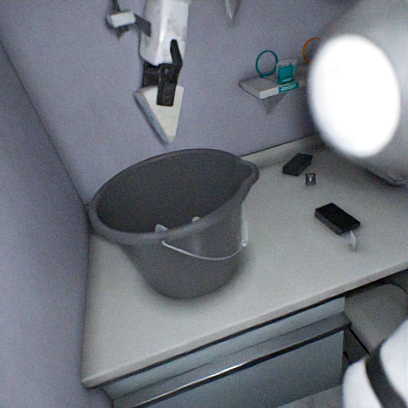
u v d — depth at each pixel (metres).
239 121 1.083
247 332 0.704
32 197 0.687
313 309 0.780
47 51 0.845
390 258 0.724
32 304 0.544
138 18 0.516
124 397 0.754
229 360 0.777
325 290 0.690
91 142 0.991
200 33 0.918
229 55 0.969
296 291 0.701
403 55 0.159
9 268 0.510
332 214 0.848
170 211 0.884
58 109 0.921
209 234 0.608
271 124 1.120
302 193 0.994
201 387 0.823
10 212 0.572
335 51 0.188
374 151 0.194
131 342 0.678
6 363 0.429
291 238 0.840
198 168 0.830
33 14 0.799
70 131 0.959
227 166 0.765
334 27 0.190
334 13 0.987
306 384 0.964
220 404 0.891
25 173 0.691
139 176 0.818
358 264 0.728
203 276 0.677
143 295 0.780
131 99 0.959
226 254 0.681
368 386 0.317
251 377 0.862
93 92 0.922
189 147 1.083
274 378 0.897
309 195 0.978
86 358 0.668
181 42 0.530
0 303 0.458
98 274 0.875
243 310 0.688
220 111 1.049
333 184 1.001
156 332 0.686
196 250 0.618
